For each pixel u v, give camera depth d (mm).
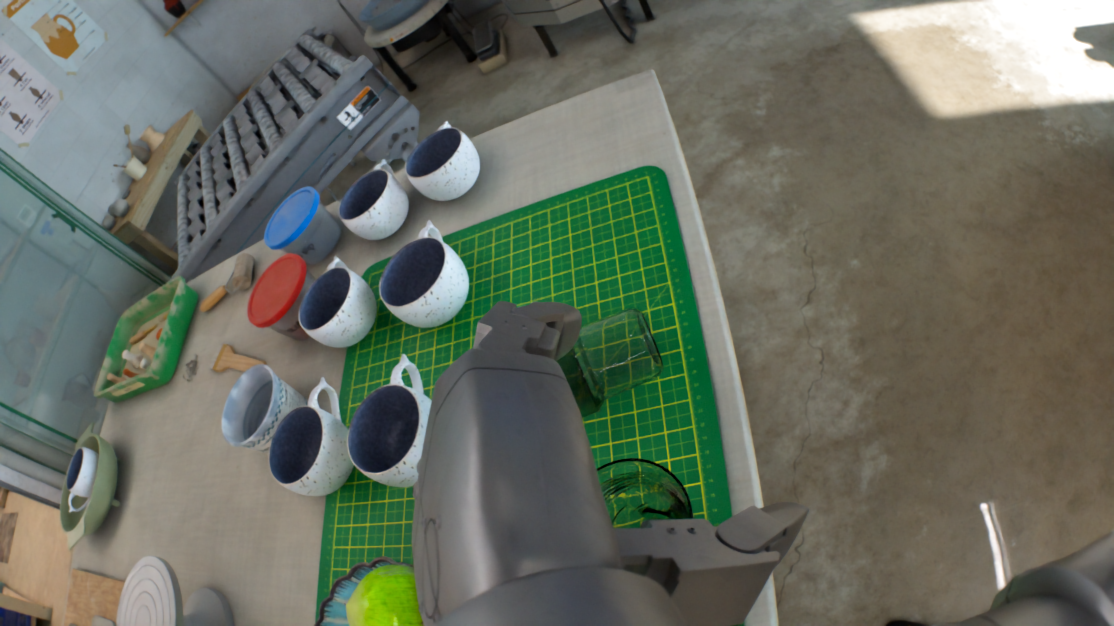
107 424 1026
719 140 1752
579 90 2237
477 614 89
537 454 123
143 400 973
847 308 1282
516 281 637
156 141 2656
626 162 657
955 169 1288
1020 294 1050
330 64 1606
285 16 3055
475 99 2580
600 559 108
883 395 1136
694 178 1720
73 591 782
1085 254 982
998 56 1363
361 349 703
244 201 1414
